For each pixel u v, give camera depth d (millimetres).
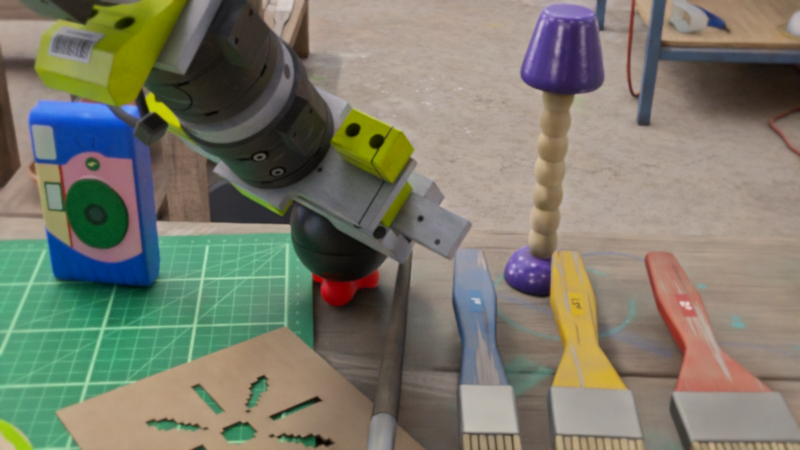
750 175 2787
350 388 532
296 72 469
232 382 535
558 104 578
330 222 577
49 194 591
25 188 1921
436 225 498
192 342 569
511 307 610
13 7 1663
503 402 473
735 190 2706
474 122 3081
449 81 3378
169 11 397
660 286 566
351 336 582
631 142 2968
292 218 595
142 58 391
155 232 617
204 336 574
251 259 648
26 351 559
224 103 439
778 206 2630
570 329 529
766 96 3301
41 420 509
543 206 608
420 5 4118
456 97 3255
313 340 578
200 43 403
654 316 604
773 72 3497
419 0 4178
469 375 493
